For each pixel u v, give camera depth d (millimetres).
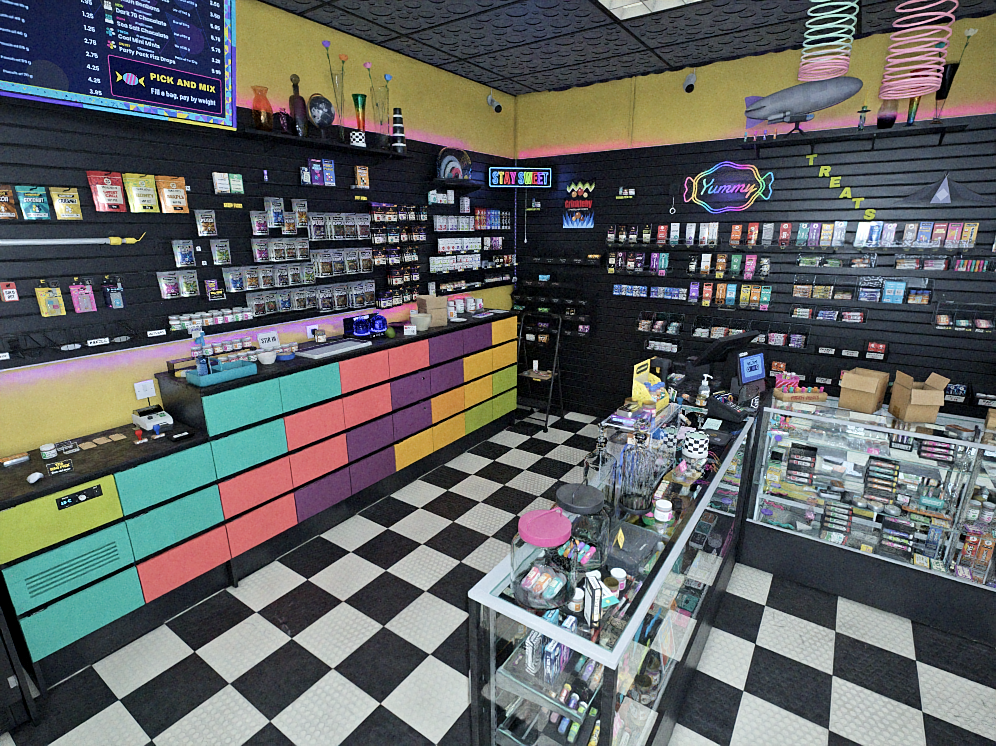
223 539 2595
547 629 1180
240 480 2620
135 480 2214
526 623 1210
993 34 3013
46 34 1840
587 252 4776
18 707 1942
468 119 4345
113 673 2201
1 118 2029
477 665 1357
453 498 3609
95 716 2006
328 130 3239
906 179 3372
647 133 4245
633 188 4398
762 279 3849
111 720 1989
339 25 3140
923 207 3369
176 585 2435
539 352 5359
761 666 2214
